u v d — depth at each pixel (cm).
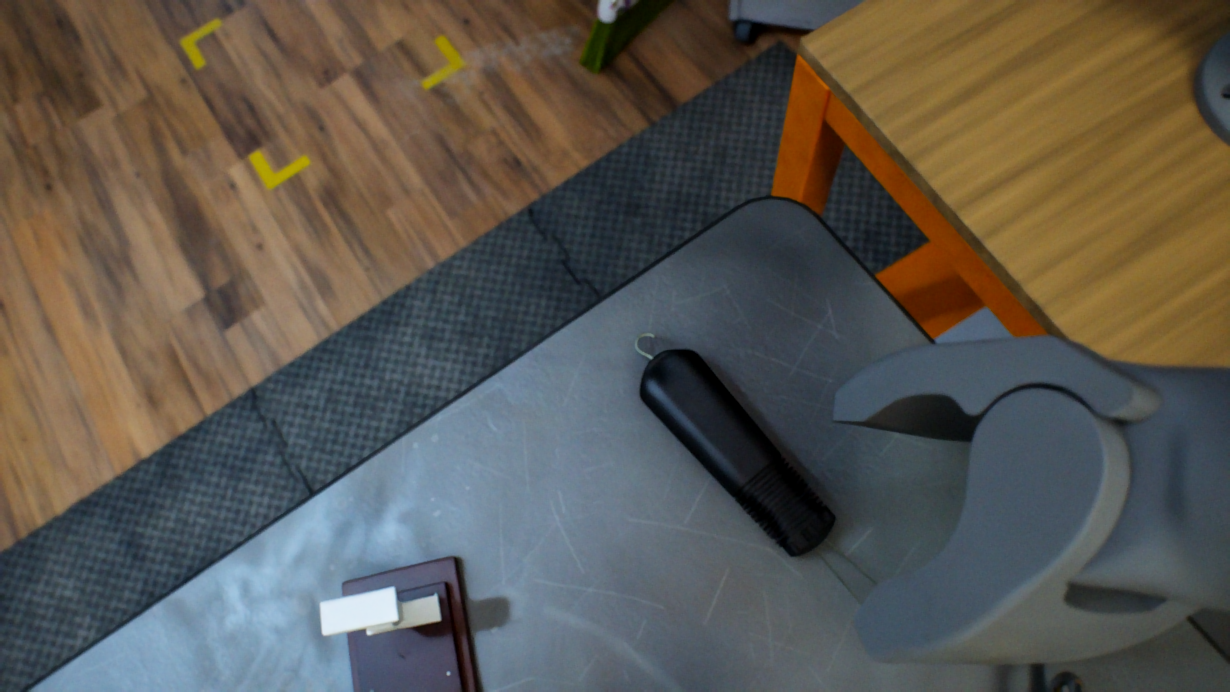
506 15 164.6
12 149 167.7
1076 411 20.9
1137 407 19.8
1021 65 49.8
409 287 145.4
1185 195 45.8
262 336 146.3
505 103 157.3
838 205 140.9
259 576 42.2
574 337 44.7
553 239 145.0
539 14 163.7
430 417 44.2
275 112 163.1
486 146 154.5
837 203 141.1
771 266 44.8
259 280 150.3
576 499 41.7
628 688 38.4
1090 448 20.3
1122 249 45.2
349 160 157.1
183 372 145.7
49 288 155.1
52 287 155.1
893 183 52.1
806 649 38.1
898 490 40.0
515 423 43.4
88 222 159.3
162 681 41.0
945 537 39.1
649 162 148.1
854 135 53.3
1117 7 50.4
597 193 147.2
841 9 140.1
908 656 25.4
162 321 149.8
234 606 41.8
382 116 159.7
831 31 52.3
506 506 42.0
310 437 137.6
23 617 132.7
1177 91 48.1
